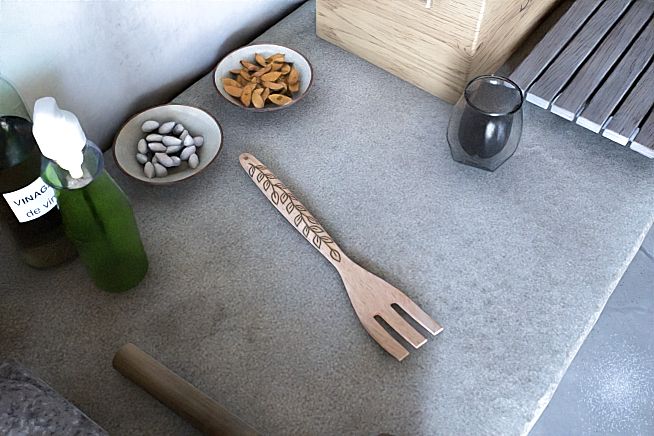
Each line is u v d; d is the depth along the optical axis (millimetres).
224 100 813
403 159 754
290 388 587
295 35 891
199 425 538
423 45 776
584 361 1463
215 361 603
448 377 594
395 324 617
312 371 597
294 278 657
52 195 596
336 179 736
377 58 841
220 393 584
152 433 562
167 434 562
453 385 589
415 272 662
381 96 818
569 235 690
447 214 707
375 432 564
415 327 624
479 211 709
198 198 719
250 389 586
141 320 628
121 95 764
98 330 621
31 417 449
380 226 696
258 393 584
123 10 703
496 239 687
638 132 733
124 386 588
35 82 658
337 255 662
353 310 635
